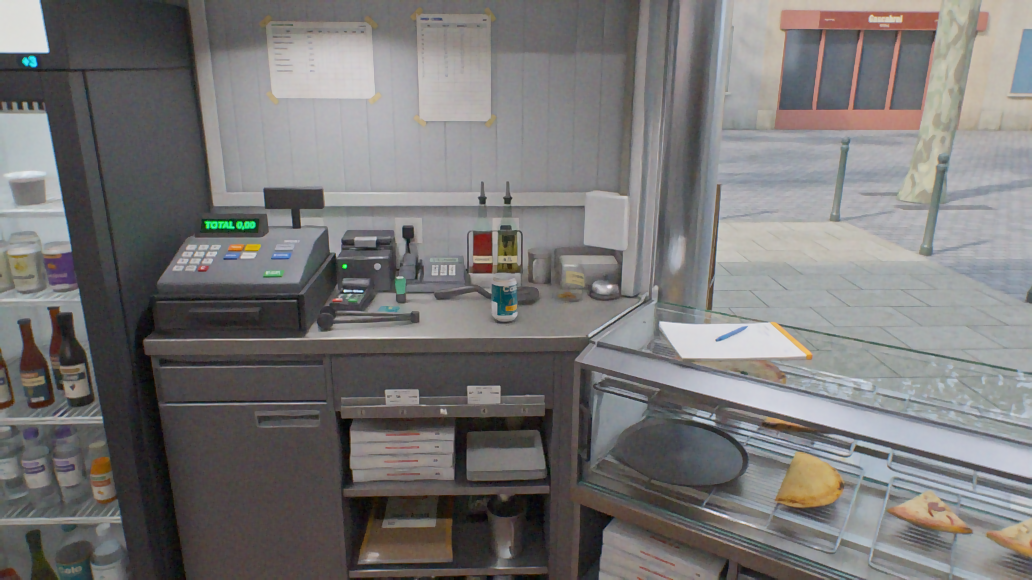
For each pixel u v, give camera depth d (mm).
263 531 1881
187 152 1992
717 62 1886
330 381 1759
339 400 1776
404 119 2110
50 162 2050
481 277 2067
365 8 2015
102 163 1550
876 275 6067
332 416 1788
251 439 1798
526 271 2249
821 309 5230
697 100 1897
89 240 1529
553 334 1735
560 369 1773
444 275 2070
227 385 1752
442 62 2064
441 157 2148
